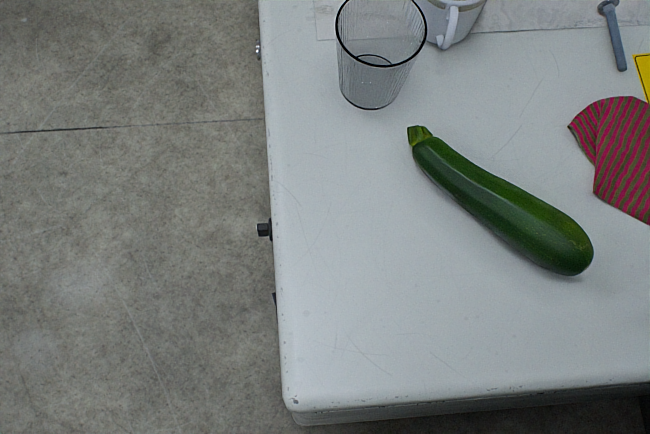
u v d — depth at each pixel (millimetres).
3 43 1651
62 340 1438
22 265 1484
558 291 630
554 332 618
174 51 1666
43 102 1607
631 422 1440
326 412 650
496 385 602
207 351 1445
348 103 680
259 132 1609
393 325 613
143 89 1630
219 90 1639
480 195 615
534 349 612
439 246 638
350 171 658
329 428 1408
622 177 660
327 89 684
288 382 595
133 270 1492
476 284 628
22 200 1530
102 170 1561
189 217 1536
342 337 607
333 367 599
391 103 683
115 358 1431
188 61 1660
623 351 615
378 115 678
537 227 596
